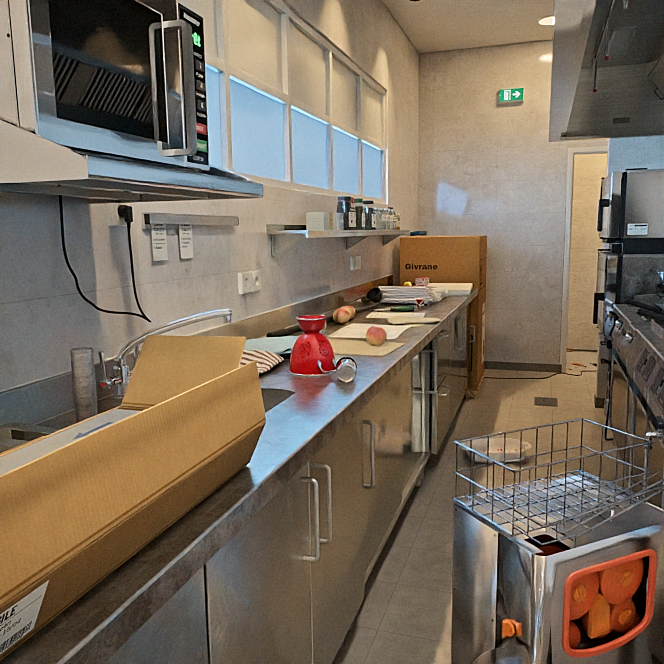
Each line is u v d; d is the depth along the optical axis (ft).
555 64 8.076
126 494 2.694
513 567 4.465
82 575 2.526
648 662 4.837
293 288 10.390
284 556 4.636
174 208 6.971
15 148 3.257
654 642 4.835
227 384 3.600
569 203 18.990
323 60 11.857
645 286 12.388
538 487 5.393
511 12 16.127
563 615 4.379
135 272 6.341
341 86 12.938
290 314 10.128
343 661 6.636
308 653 5.212
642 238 12.297
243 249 8.609
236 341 4.330
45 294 5.201
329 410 5.336
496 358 20.362
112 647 2.506
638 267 12.376
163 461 2.962
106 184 4.035
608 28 10.649
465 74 19.377
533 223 19.407
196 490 3.360
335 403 5.551
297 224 10.464
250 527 4.063
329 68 11.950
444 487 11.091
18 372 4.958
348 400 5.644
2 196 4.756
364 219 12.430
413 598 7.755
